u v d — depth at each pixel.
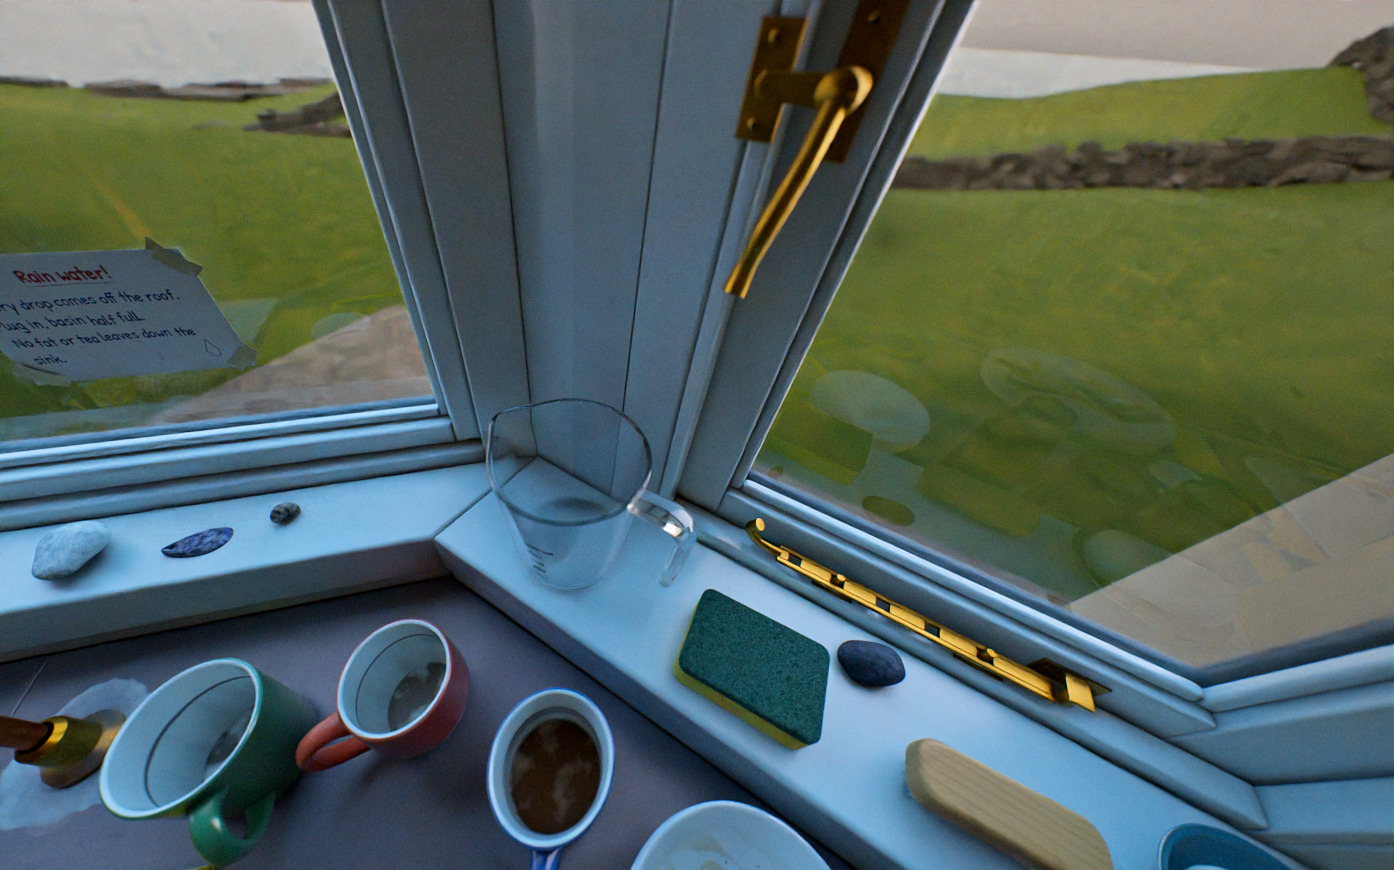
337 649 0.378
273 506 0.390
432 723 0.279
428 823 0.300
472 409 0.410
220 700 0.312
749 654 0.288
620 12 0.183
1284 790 0.253
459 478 0.424
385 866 0.284
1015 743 0.285
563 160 0.238
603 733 0.272
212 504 0.388
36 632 0.338
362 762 0.323
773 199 0.171
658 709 0.314
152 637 0.378
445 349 0.355
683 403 0.300
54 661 0.361
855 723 0.289
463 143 0.246
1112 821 0.259
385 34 0.218
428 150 0.245
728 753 0.287
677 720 0.305
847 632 0.333
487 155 0.253
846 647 0.313
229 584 0.353
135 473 0.369
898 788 0.265
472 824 0.301
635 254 0.249
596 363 0.322
